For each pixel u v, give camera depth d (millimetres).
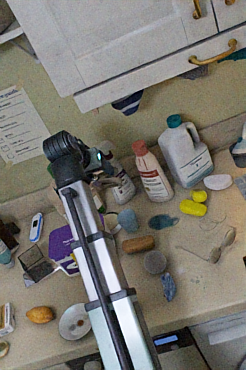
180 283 1159
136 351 782
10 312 1294
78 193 895
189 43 942
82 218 881
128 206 1474
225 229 1233
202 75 1219
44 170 1544
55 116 1399
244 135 1374
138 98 1216
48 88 1332
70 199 849
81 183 900
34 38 909
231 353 1274
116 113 1409
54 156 937
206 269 1159
